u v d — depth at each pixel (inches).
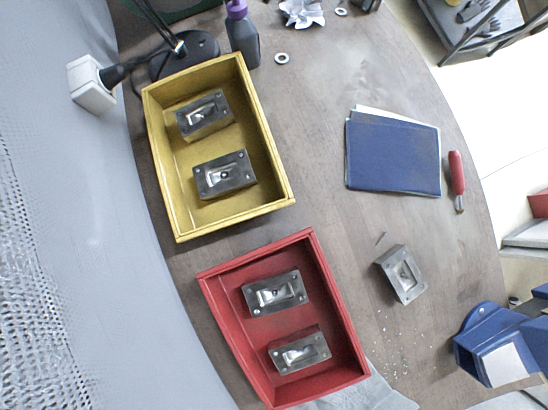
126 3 12.01
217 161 16.00
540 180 54.25
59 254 6.98
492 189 53.88
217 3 17.95
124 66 10.89
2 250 5.24
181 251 17.33
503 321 14.78
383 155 17.44
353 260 17.41
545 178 54.30
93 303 7.88
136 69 18.04
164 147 16.10
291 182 17.64
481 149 54.39
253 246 17.40
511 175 54.19
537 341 12.94
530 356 13.31
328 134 17.84
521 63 56.08
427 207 17.66
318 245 14.52
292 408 16.69
